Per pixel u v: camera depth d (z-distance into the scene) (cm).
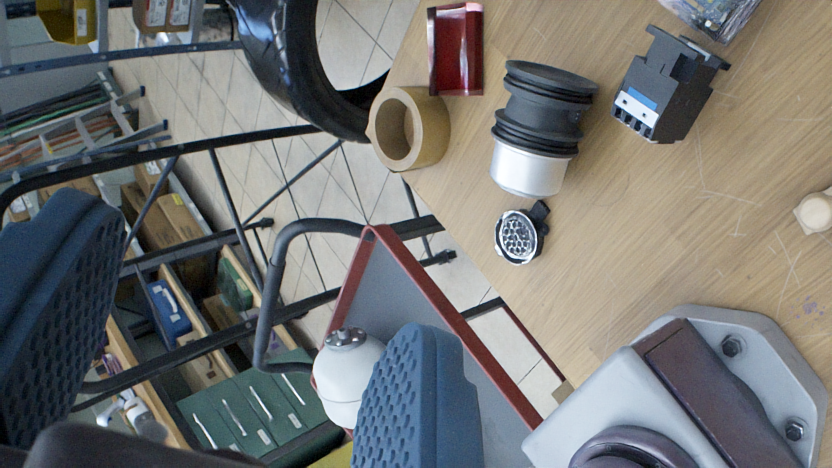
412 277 74.5
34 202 249.0
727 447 42.1
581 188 54.0
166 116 256.2
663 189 49.0
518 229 59.7
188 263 261.3
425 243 166.6
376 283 84.7
